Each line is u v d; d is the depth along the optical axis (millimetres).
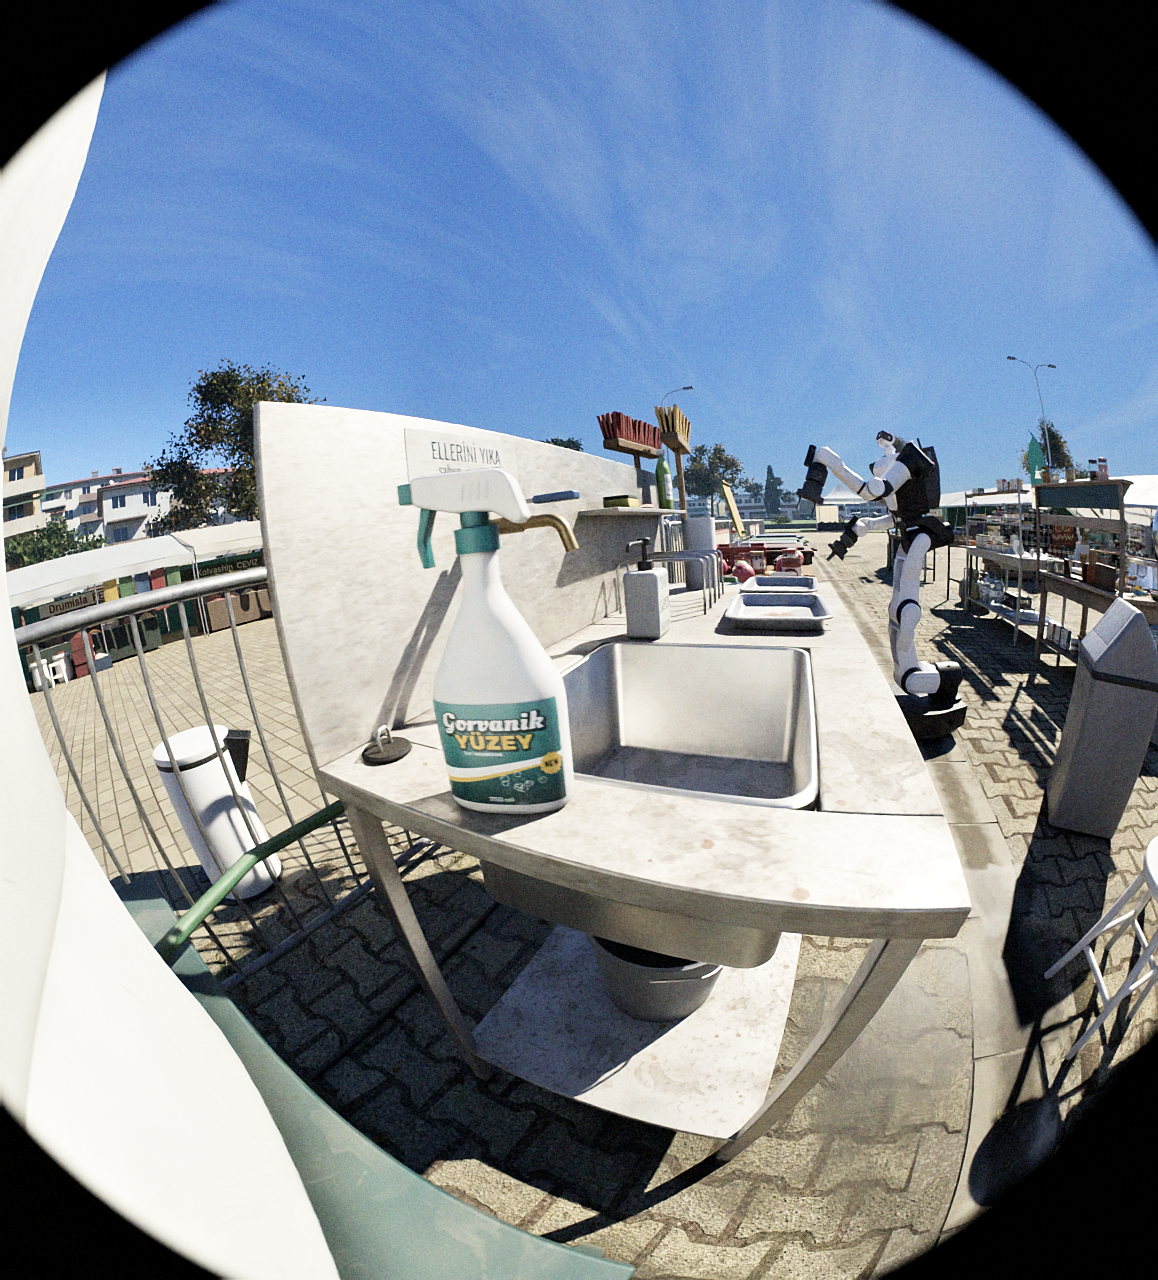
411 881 1353
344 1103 527
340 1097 542
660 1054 550
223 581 799
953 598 4546
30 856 76
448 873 1399
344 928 1116
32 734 124
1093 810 646
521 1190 357
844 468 1514
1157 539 1325
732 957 360
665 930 392
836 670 562
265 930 1051
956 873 179
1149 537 1557
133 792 602
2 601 109
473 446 651
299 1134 134
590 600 1028
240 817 1195
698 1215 248
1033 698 1687
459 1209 99
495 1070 670
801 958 847
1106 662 637
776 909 215
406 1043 731
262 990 813
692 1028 594
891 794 280
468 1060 608
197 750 1087
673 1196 309
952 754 1511
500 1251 65
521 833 321
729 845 275
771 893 222
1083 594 1449
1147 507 2817
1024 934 538
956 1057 351
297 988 852
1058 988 298
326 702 452
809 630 780
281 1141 112
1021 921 585
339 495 455
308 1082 470
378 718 517
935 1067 365
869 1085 417
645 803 342
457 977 954
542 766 331
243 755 1238
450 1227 82
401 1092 589
